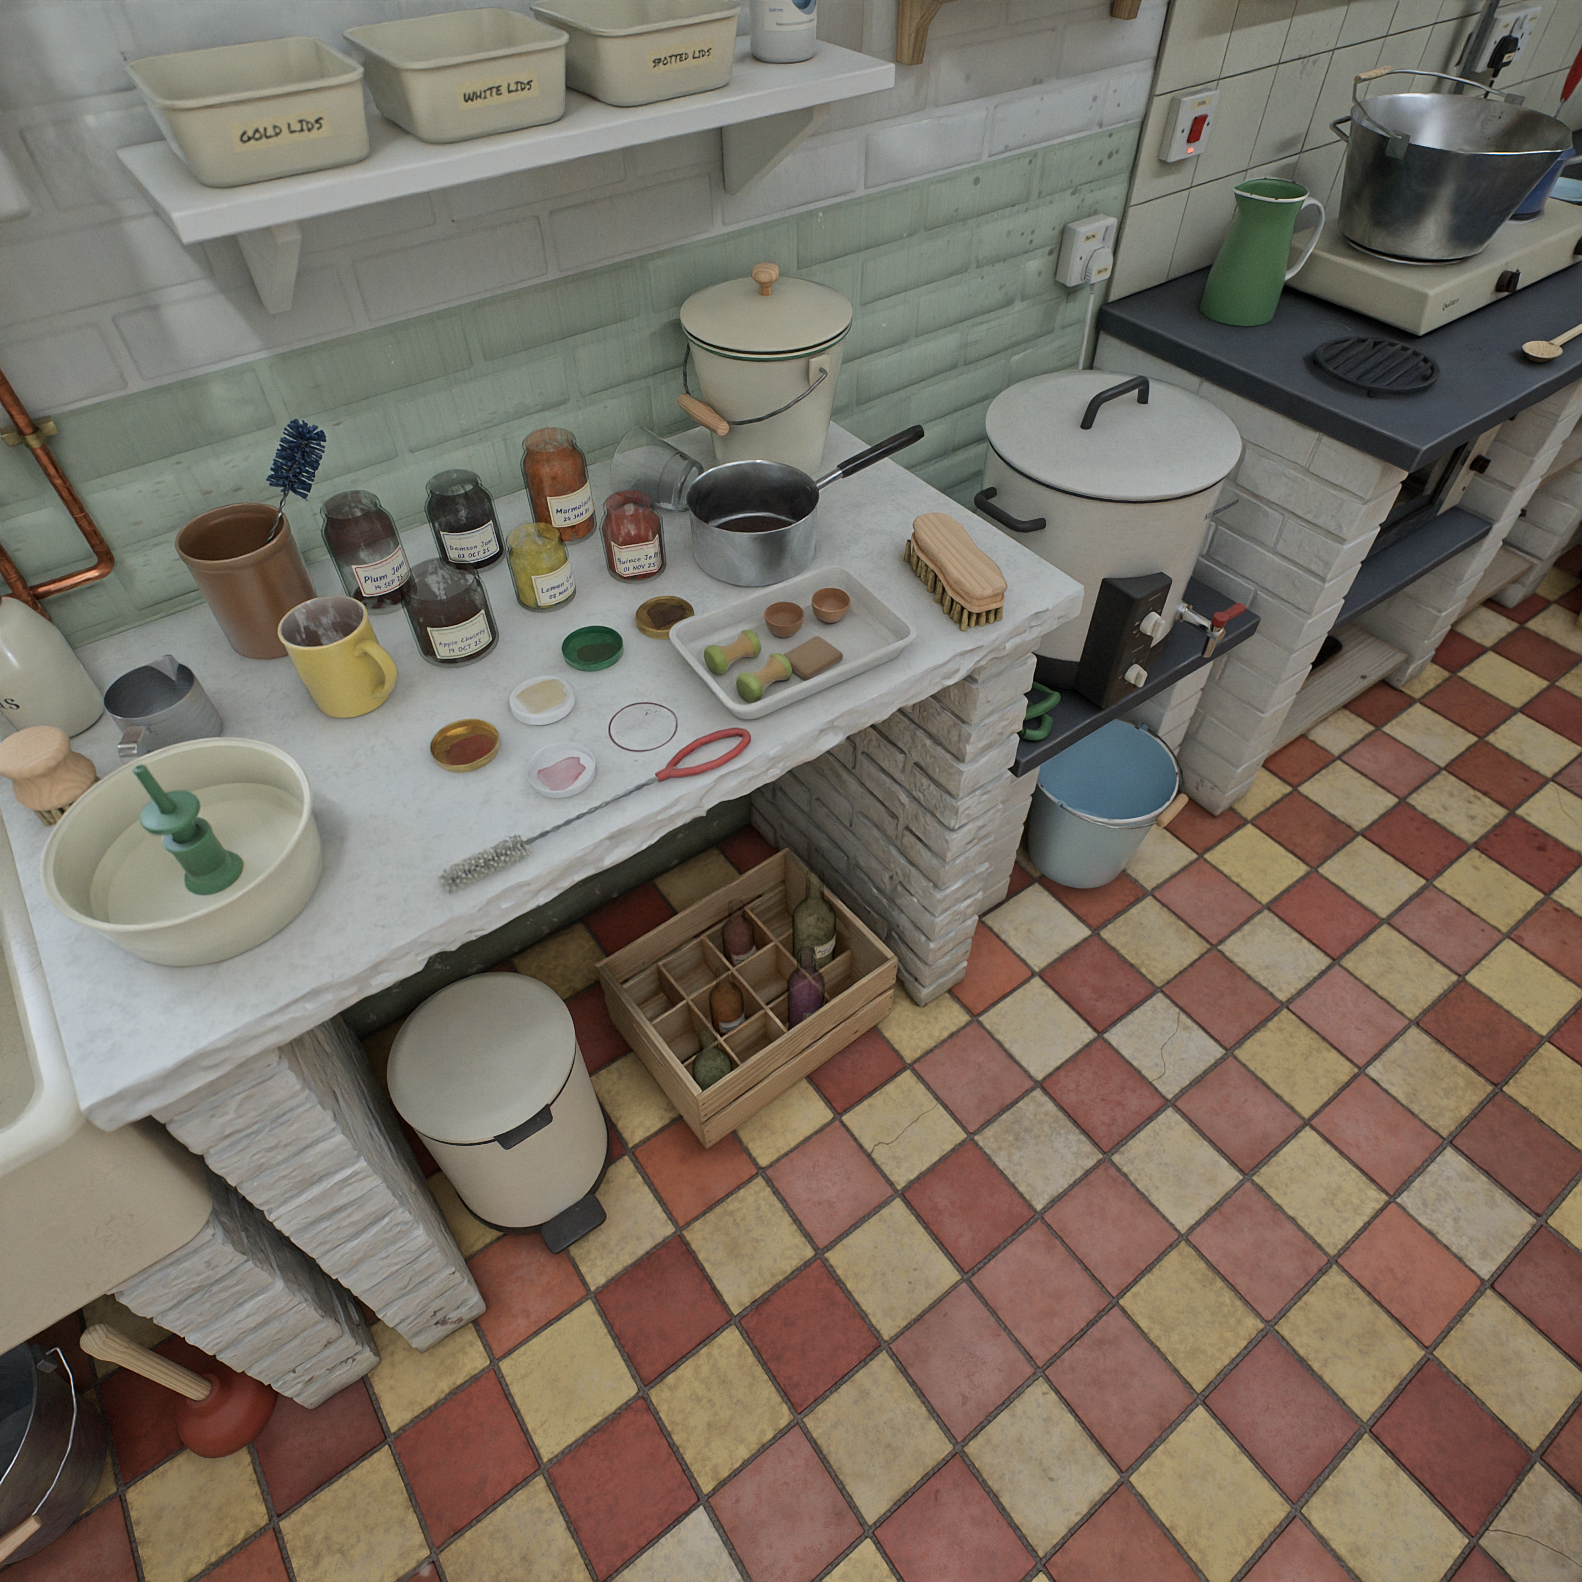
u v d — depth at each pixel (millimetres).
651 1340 1442
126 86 841
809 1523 1298
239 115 755
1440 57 1879
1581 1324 1448
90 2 799
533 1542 1288
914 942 1686
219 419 1036
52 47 802
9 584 978
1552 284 1789
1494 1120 1652
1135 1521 1298
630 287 1215
